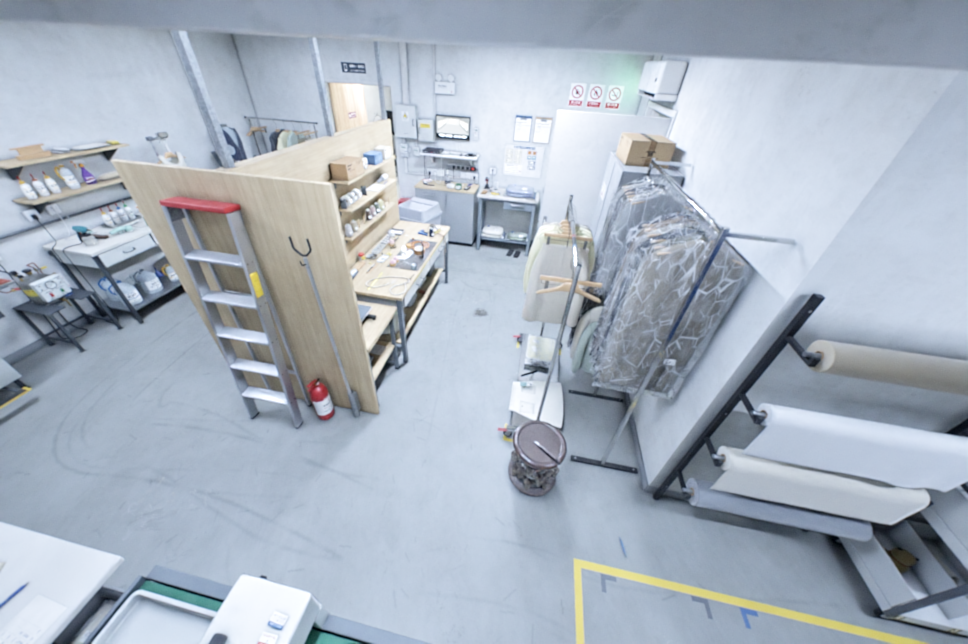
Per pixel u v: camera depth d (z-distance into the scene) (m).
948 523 1.628
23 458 2.399
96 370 3.068
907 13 0.333
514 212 5.364
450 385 3.118
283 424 2.713
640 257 1.780
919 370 1.220
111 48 3.429
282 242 1.948
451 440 2.668
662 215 2.185
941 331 1.349
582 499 2.350
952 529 1.611
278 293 2.201
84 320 3.550
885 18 0.338
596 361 2.948
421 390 3.056
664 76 2.914
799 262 1.364
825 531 1.864
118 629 1.196
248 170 1.913
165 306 3.861
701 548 2.141
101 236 3.291
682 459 2.083
